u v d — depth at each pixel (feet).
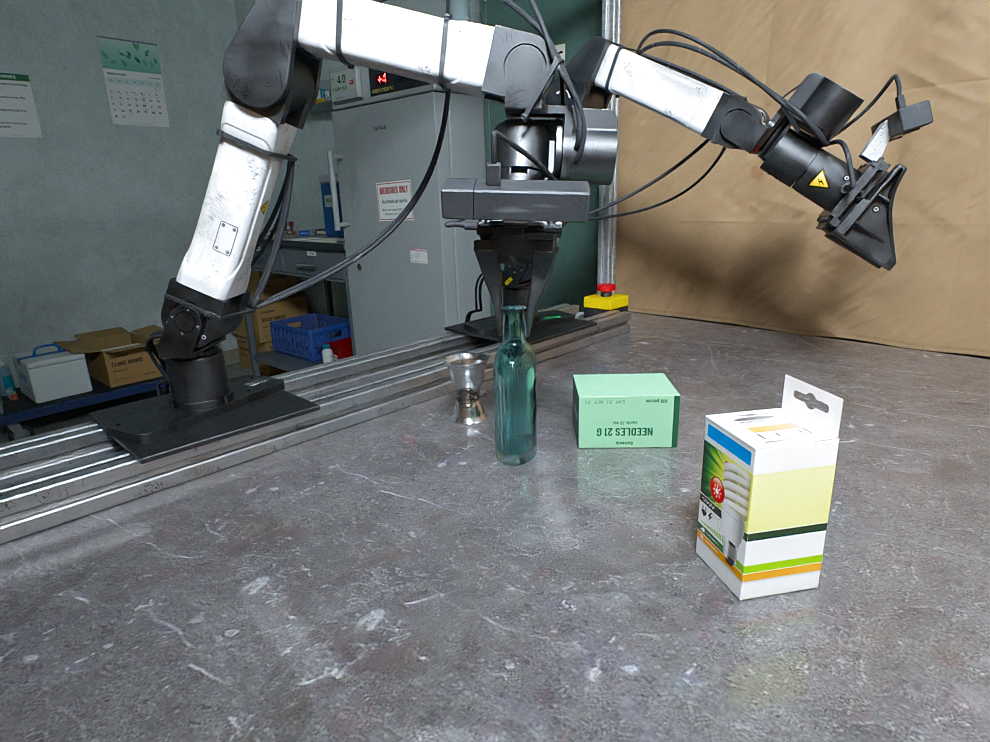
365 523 1.790
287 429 2.354
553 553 1.610
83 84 10.533
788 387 1.474
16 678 1.254
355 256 2.580
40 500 1.795
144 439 2.041
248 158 1.996
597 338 3.706
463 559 1.599
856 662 1.213
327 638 1.333
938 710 1.098
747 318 3.988
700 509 1.545
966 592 1.402
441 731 1.094
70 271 10.873
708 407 2.598
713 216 3.999
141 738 1.103
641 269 4.446
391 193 6.818
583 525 1.737
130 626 1.394
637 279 4.488
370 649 1.297
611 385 2.291
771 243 3.762
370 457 2.234
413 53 1.881
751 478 1.314
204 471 2.129
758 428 1.392
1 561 1.668
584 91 2.861
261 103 1.883
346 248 7.683
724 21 3.680
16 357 9.649
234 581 1.543
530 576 1.519
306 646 1.312
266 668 1.255
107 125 10.891
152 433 2.058
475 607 1.414
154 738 1.102
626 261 4.513
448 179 1.718
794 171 2.505
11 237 10.186
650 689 1.167
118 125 11.013
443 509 1.852
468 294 6.858
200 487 2.052
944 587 1.422
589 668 1.224
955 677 1.168
